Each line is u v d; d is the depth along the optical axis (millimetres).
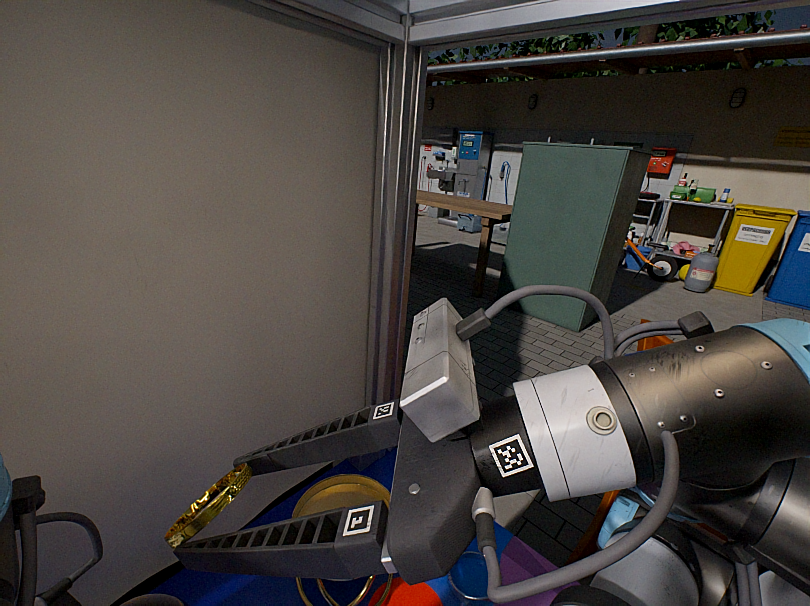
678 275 4601
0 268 267
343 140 435
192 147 325
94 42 260
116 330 327
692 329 197
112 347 329
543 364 2353
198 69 312
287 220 417
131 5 268
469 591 447
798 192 4153
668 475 153
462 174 6562
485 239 3160
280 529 205
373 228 501
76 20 251
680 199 4453
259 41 340
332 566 184
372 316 547
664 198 4977
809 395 154
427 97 7086
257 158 372
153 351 352
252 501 502
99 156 281
